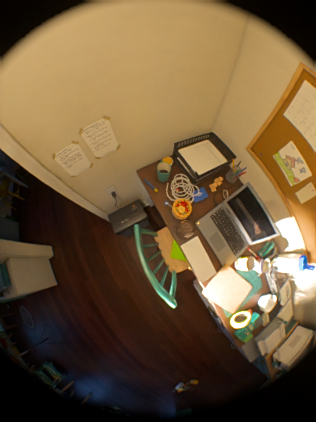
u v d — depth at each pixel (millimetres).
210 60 259
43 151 321
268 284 485
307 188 289
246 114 446
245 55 189
